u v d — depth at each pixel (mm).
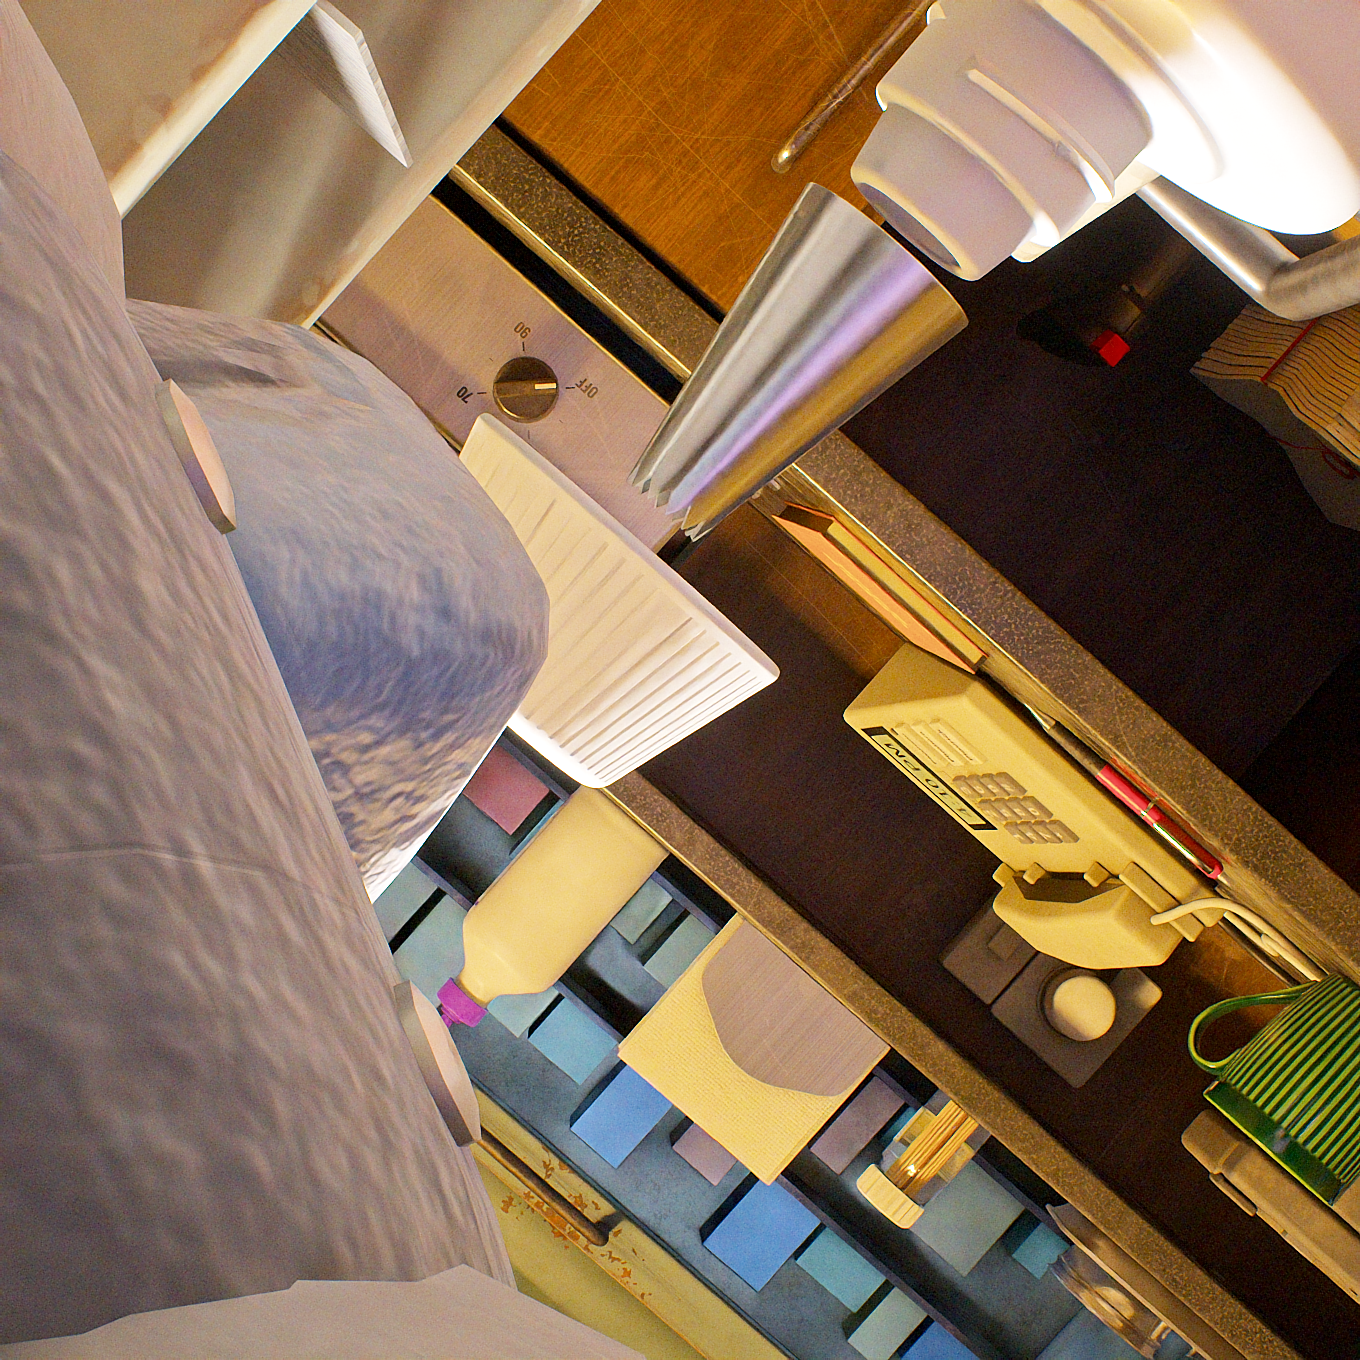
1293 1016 1667
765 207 1583
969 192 273
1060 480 2134
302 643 83
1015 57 270
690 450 276
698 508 277
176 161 597
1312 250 1799
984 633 1587
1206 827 1592
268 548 83
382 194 598
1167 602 2138
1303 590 2140
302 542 84
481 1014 2067
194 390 86
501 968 2044
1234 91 259
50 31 368
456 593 88
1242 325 1834
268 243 598
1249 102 260
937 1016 2129
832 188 1583
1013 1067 2132
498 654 89
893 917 2127
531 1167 2261
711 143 1581
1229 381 1814
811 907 2125
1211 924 1812
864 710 1924
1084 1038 2066
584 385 1643
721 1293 2282
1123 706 1589
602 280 1576
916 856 2126
